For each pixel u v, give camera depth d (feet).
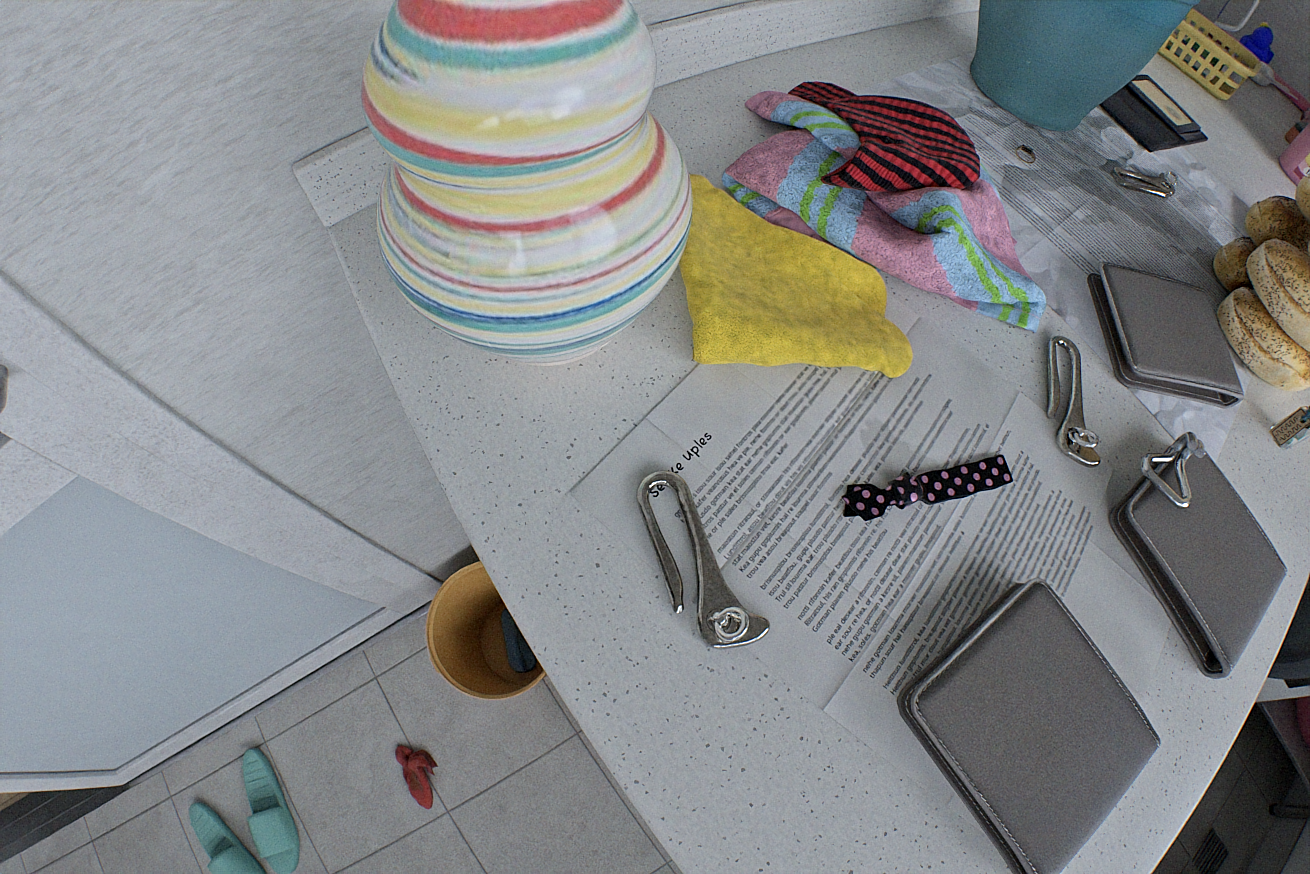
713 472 0.880
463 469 0.863
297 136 0.921
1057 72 1.190
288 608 2.491
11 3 0.407
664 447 0.895
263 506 1.645
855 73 1.429
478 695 2.643
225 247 0.984
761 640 0.771
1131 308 1.022
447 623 2.968
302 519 1.842
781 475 0.884
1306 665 2.046
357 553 2.284
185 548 1.675
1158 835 0.626
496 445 0.884
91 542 1.328
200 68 0.699
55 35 0.489
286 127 0.892
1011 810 0.608
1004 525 0.861
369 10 0.820
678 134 1.243
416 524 2.480
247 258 1.041
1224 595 0.737
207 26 0.656
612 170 0.629
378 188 1.086
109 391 0.972
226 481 1.446
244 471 1.471
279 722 3.065
